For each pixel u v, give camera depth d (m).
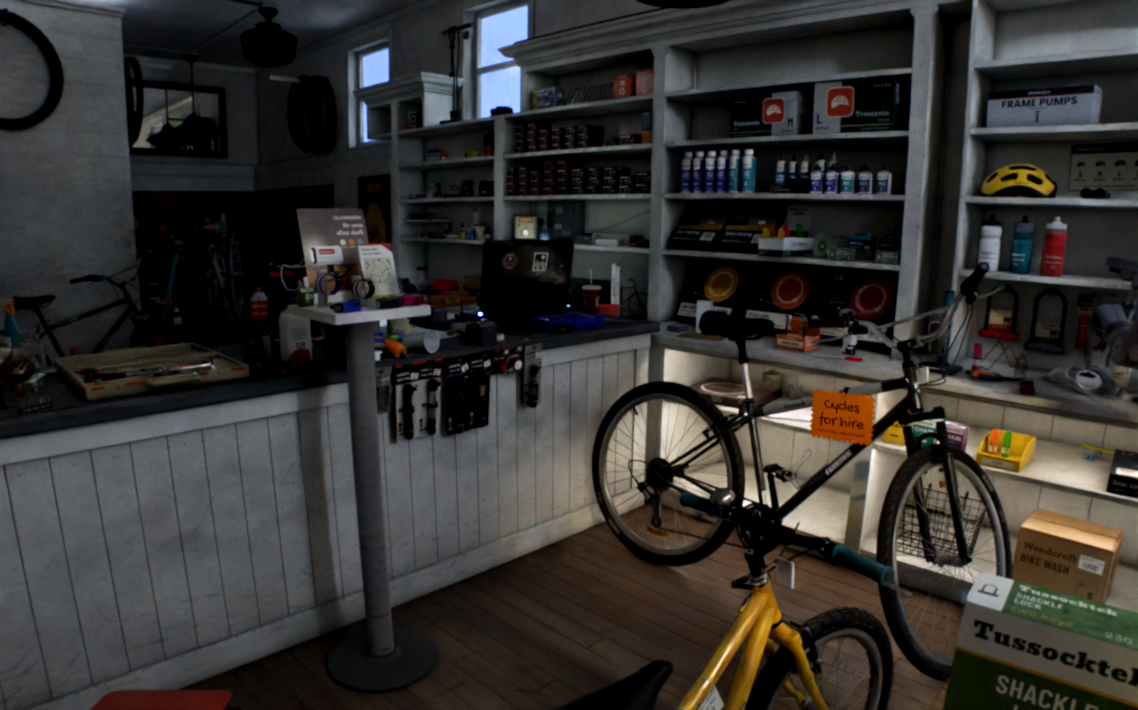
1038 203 2.338
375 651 2.080
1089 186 2.427
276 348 2.376
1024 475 2.249
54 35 4.323
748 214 3.367
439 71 5.023
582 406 2.993
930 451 2.090
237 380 1.965
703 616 2.414
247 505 2.012
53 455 1.610
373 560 2.016
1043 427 2.655
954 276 2.579
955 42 2.674
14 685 1.617
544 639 2.269
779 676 1.409
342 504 2.244
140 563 1.806
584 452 3.047
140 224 6.472
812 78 2.854
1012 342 2.699
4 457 1.534
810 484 2.347
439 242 5.268
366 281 1.803
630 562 2.814
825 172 2.964
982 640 0.647
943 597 2.496
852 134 2.776
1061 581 2.237
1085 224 2.456
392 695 1.956
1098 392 2.193
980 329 2.741
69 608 1.689
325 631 2.245
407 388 2.267
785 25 2.892
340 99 6.054
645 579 2.676
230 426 1.944
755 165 3.164
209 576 1.953
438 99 4.795
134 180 6.504
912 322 2.730
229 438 1.947
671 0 1.727
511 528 2.805
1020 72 2.428
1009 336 2.660
